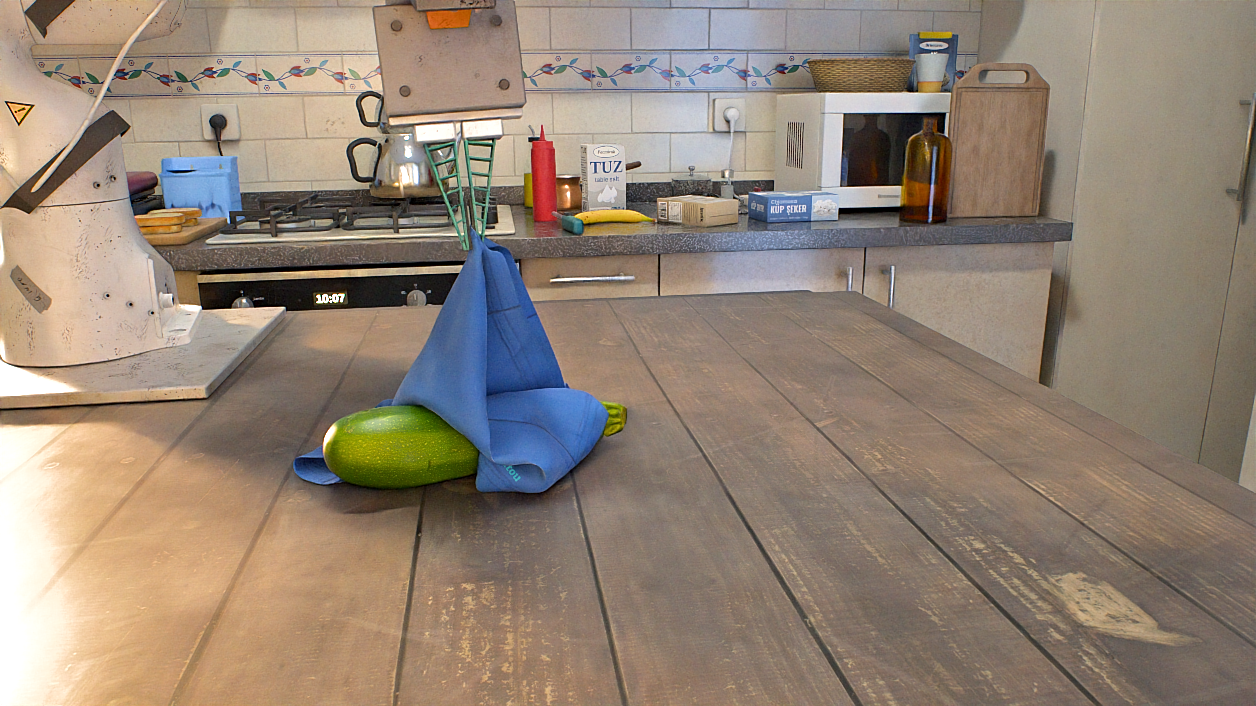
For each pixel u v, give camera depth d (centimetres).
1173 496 53.2
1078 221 201.4
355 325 97.6
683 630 40.3
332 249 166.7
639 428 65.7
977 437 63.2
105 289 79.9
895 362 81.8
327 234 174.5
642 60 225.9
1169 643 38.7
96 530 50.2
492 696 35.8
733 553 47.2
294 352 87.0
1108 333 210.3
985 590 43.2
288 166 219.7
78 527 50.5
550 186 193.4
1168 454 59.7
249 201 219.0
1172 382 216.7
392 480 52.9
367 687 36.4
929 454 60.2
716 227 183.9
